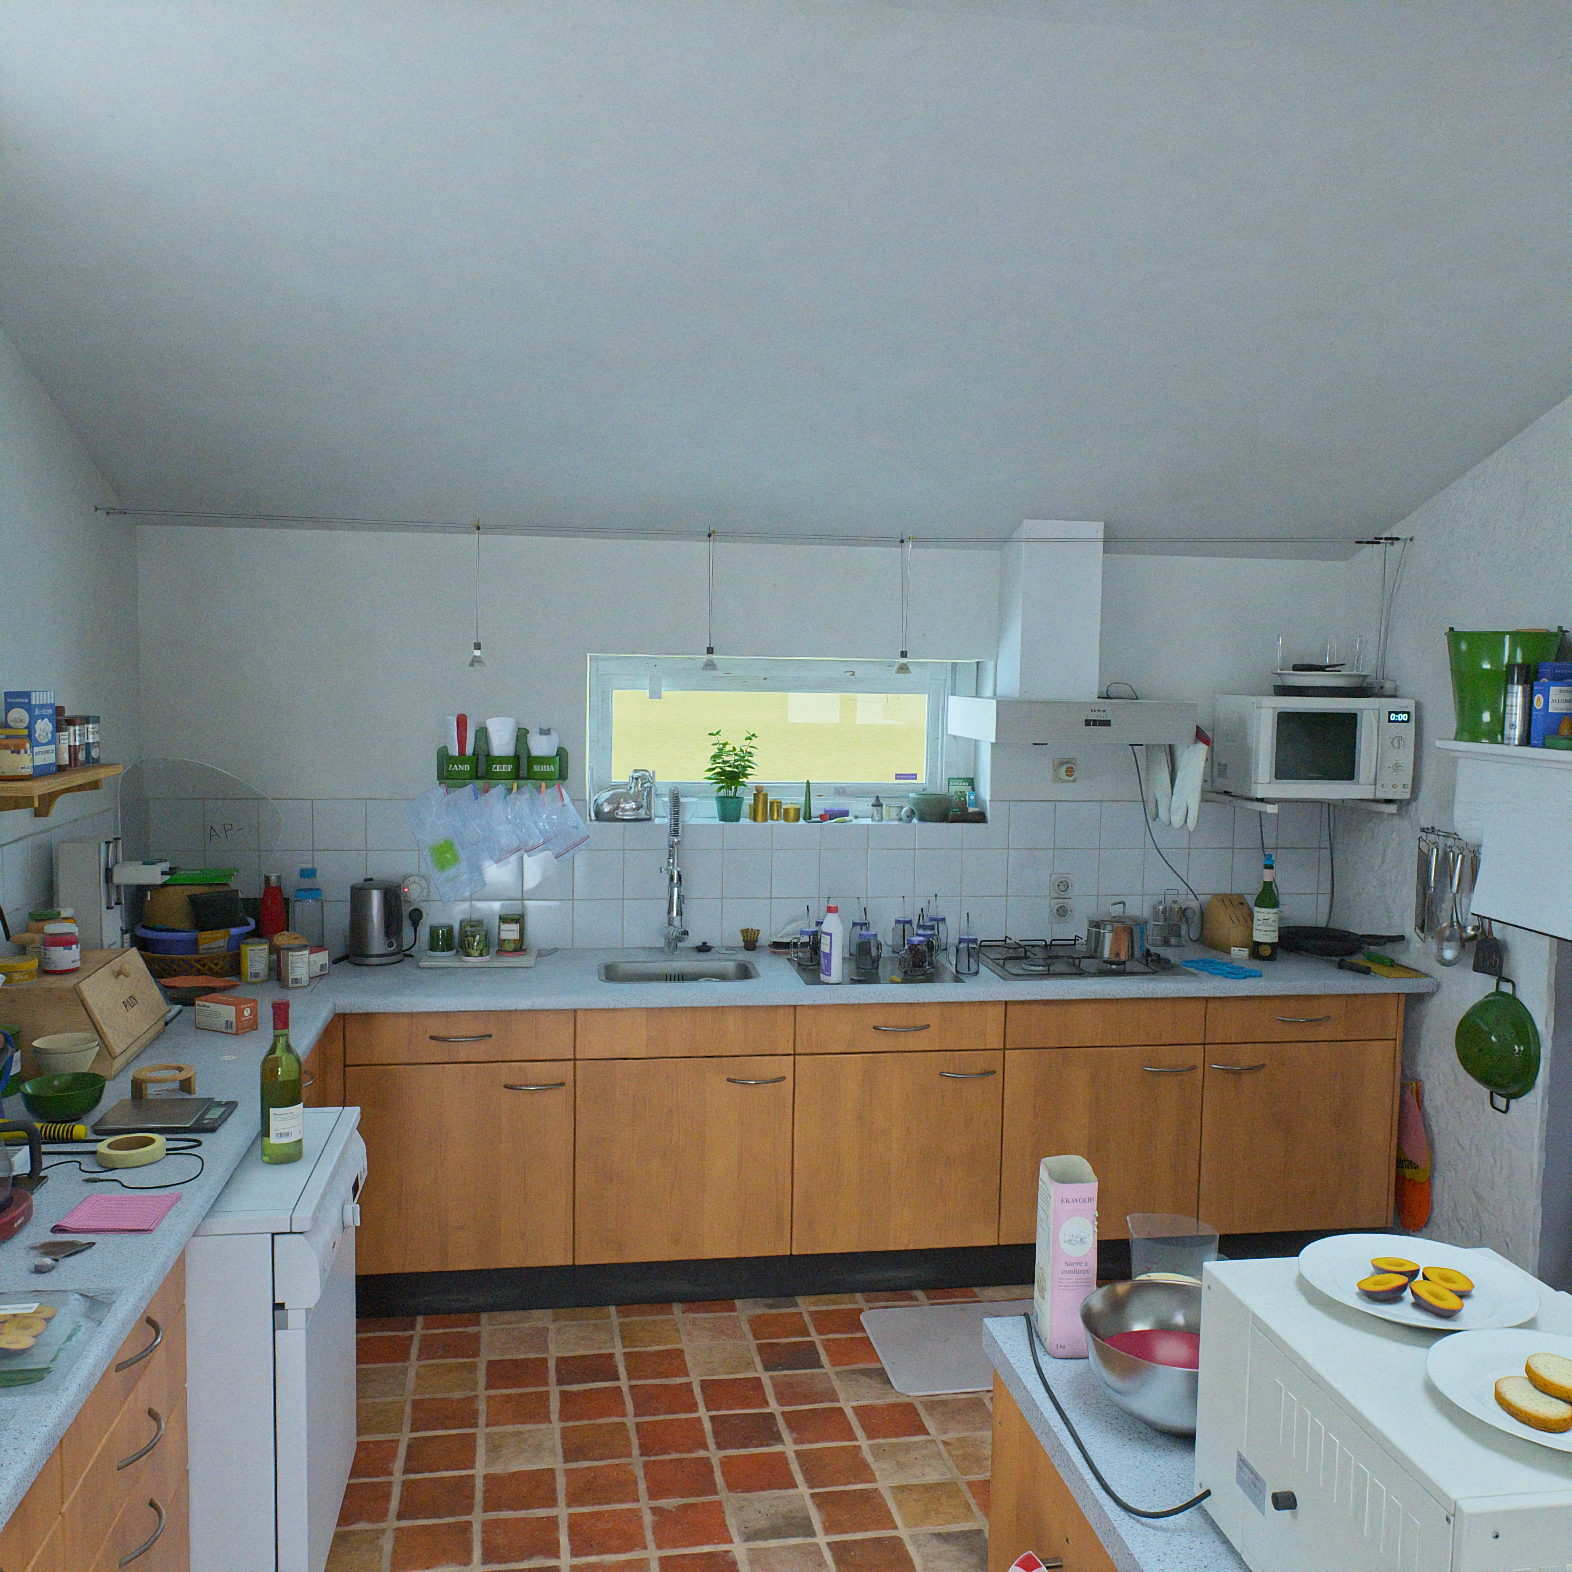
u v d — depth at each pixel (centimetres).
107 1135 264.9
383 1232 383.2
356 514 412.7
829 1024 397.5
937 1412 346.1
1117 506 424.8
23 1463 158.3
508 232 287.6
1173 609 464.8
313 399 348.8
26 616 329.6
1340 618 474.0
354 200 276.4
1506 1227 391.4
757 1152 397.3
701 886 447.5
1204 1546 146.4
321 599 424.0
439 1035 381.2
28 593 330.8
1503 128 267.2
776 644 445.8
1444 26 236.8
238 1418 243.0
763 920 451.5
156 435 363.7
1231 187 281.3
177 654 418.9
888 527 433.8
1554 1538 108.4
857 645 449.8
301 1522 246.3
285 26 233.2
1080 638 436.4
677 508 415.9
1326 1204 425.5
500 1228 388.0
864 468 394.8
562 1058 386.9
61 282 299.1
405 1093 381.1
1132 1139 414.3
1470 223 295.4
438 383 343.5
